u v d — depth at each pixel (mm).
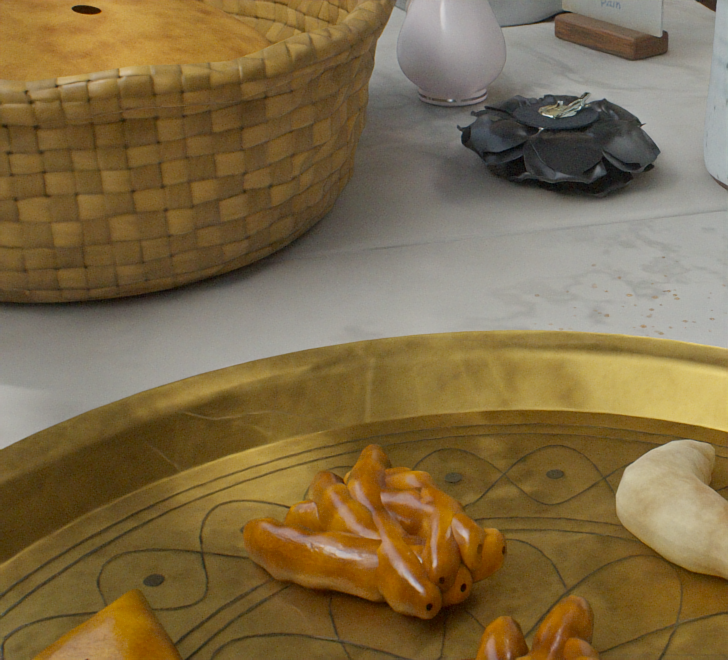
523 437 410
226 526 361
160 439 382
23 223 449
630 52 805
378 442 403
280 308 487
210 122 457
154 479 378
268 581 341
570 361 428
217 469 386
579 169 587
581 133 606
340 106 521
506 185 610
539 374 427
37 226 449
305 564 331
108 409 380
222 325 473
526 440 408
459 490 382
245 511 368
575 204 593
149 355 450
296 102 485
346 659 316
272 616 329
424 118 691
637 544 363
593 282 520
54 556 346
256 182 487
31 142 431
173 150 453
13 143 430
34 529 352
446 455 398
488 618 332
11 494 350
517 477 390
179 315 478
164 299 489
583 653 297
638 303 504
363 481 353
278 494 376
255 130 470
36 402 420
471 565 331
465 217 573
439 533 329
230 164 470
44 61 508
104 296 478
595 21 833
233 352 455
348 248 541
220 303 488
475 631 327
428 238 553
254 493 376
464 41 691
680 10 931
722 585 348
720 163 607
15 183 438
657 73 787
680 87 763
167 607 330
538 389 426
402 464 393
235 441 394
